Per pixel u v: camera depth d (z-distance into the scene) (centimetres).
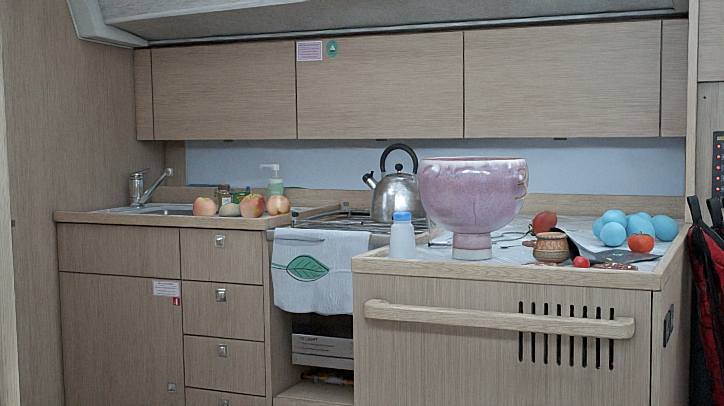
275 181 316.2
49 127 297.9
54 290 302.0
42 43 294.1
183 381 286.4
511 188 187.7
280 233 264.5
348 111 302.8
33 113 291.2
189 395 286.0
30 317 292.3
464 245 195.2
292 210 305.0
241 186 343.3
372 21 293.3
